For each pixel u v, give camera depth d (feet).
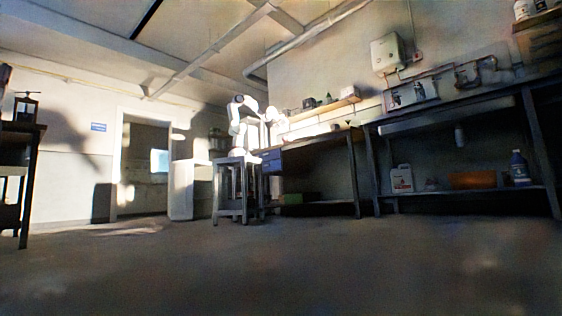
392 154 8.861
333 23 10.153
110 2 10.110
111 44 11.769
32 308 2.036
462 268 2.337
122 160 23.211
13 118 6.107
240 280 2.409
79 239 6.908
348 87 9.674
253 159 8.659
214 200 8.295
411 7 8.891
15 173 8.770
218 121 21.384
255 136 12.607
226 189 18.542
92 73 15.062
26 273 3.276
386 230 4.942
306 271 2.562
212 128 20.174
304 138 9.004
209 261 3.282
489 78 7.199
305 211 11.180
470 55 7.557
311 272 2.517
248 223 8.442
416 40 8.673
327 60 11.138
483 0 7.491
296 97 12.177
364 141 9.612
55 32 10.391
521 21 6.449
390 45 8.534
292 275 2.460
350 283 2.135
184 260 3.438
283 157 9.851
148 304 1.962
